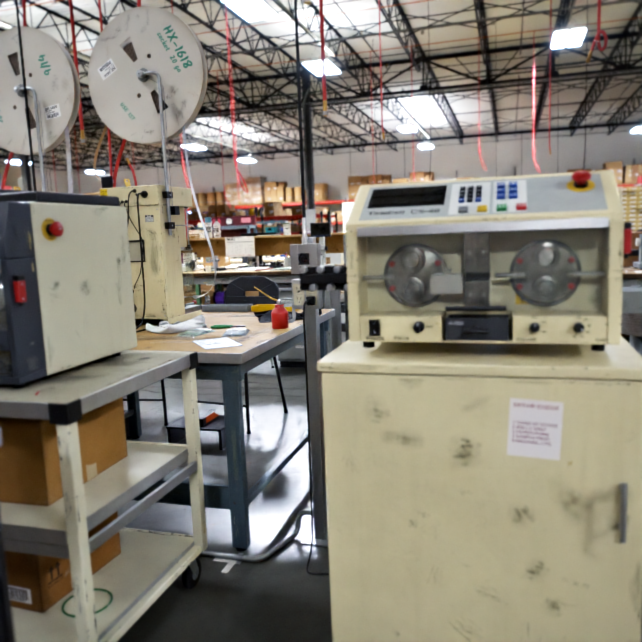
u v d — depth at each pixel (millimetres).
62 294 1694
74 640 1597
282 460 2755
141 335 2678
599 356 1423
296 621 1900
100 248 1851
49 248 1646
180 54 2808
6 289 1517
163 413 4230
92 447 1825
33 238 1591
